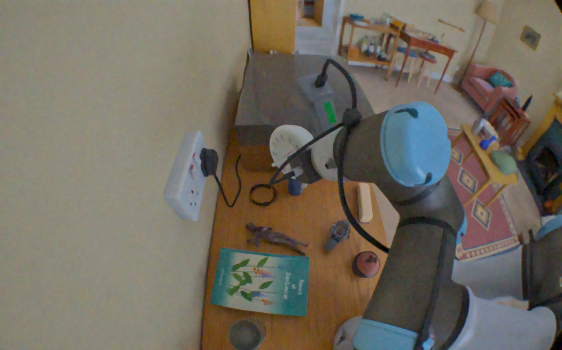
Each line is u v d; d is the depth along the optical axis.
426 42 1.739
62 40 0.090
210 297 0.413
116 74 0.171
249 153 0.556
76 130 0.128
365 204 0.513
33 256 0.075
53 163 0.104
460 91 2.448
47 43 0.077
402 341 0.089
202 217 0.459
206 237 0.478
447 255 0.120
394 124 0.124
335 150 0.203
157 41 0.239
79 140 0.132
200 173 0.375
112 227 0.174
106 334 0.126
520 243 0.977
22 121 0.071
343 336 0.337
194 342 0.324
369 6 1.989
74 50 0.107
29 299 0.060
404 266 0.129
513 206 1.213
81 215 0.133
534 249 0.105
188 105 0.377
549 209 0.986
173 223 0.318
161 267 0.264
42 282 0.077
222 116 0.637
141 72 0.217
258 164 0.593
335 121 0.246
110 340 0.128
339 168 0.185
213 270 0.453
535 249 0.103
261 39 1.182
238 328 0.311
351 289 0.418
